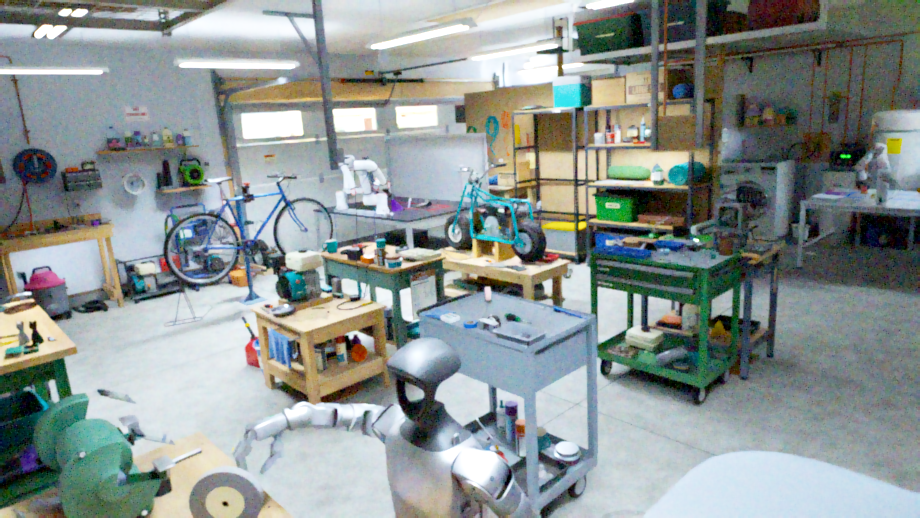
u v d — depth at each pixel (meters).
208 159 7.190
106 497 1.168
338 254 4.417
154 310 6.080
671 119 3.676
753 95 7.824
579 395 3.668
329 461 3.118
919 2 6.414
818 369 3.811
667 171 6.274
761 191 3.583
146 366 4.589
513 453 2.807
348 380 3.707
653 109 3.727
